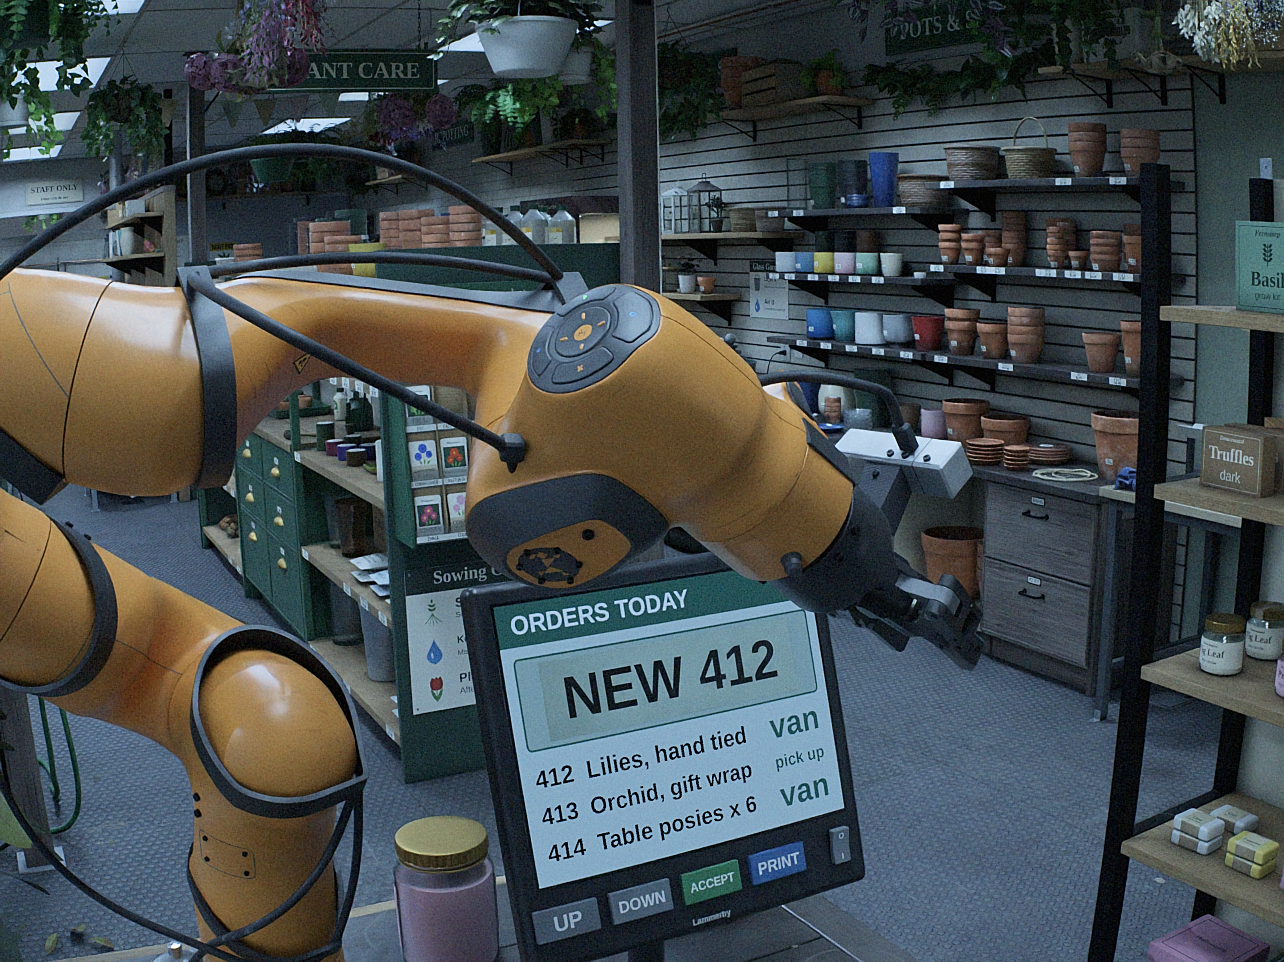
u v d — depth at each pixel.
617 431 0.625
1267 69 3.845
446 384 0.768
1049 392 5.095
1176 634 4.608
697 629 0.986
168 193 8.056
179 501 8.456
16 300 0.607
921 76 5.385
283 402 5.569
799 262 6.104
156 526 7.670
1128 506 4.037
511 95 7.575
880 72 5.636
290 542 5.007
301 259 0.691
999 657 4.942
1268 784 2.314
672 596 0.980
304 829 0.840
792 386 0.759
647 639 0.966
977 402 5.397
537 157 9.239
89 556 0.788
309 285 0.708
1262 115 3.964
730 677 0.992
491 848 3.454
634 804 0.943
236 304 0.560
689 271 7.256
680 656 0.976
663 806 0.953
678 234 7.055
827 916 1.261
